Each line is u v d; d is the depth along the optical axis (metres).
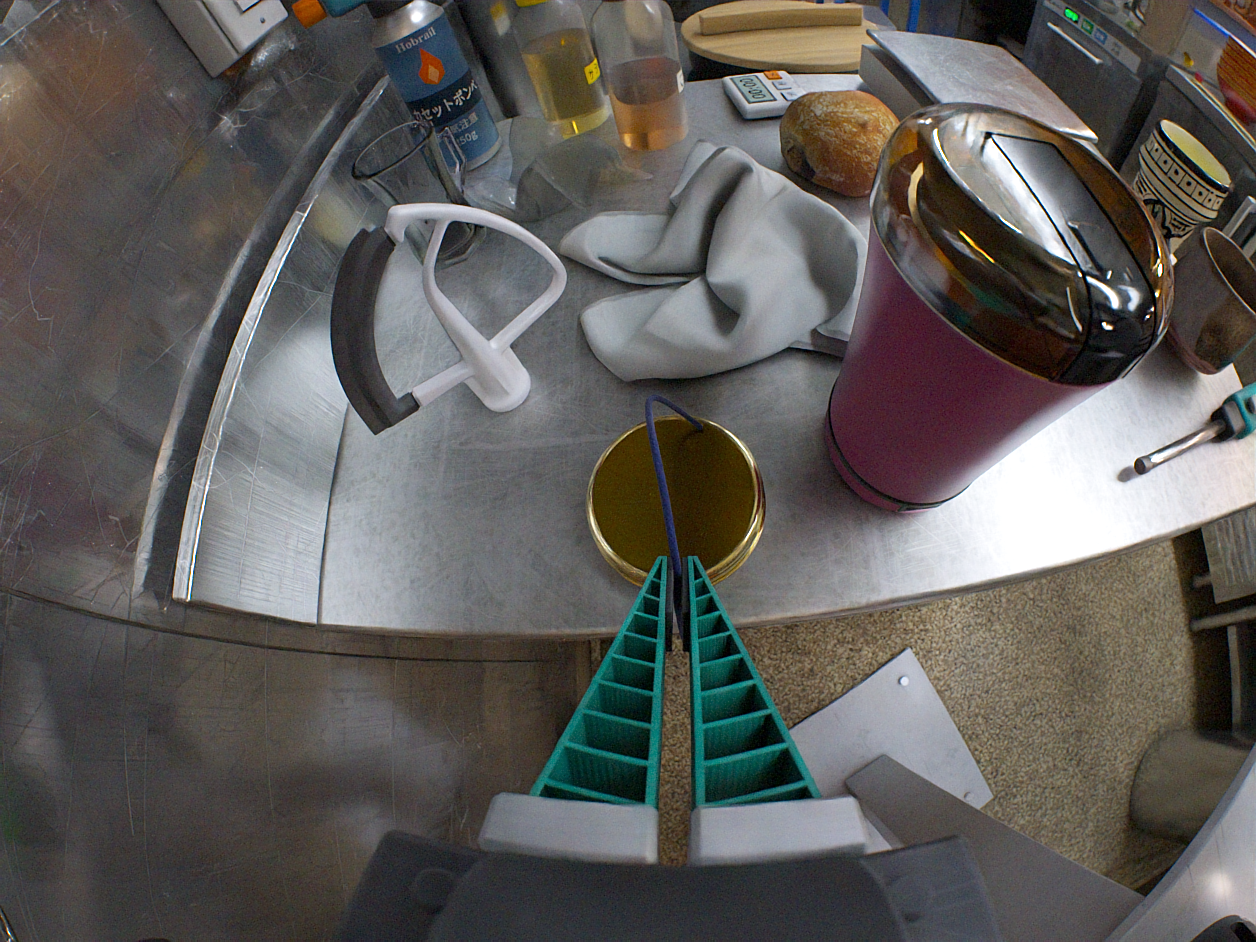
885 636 0.895
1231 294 0.136
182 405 0.204
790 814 0.062
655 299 0.293
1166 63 0.408
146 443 0.177
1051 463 0.214
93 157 0.114
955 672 0.833
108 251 0.141
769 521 0.235
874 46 0.323
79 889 0.060
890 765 0.725
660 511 0.229
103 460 0.149
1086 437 0.213
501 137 0.413
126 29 0.096
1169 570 0.753
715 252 0.260
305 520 0.262
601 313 0.289
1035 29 0.755
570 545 0.249
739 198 0.245
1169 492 0.186
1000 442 0.130
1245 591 0.493
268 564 0.226
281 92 0.250
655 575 0.153
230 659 0.215
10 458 0.093
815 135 0.277
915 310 0.109
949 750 0.766
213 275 0.222
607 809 0.066
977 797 0.709
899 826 0.504
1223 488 0.173
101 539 0.143
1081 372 0.082
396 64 0.278
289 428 0.255
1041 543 0.201
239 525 0.209
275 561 0.232
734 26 0.496
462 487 0.273
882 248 0.111
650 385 0.274
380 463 0.291
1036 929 0.181
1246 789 0.079
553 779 0.078
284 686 0.254
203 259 0.212
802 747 0.837
